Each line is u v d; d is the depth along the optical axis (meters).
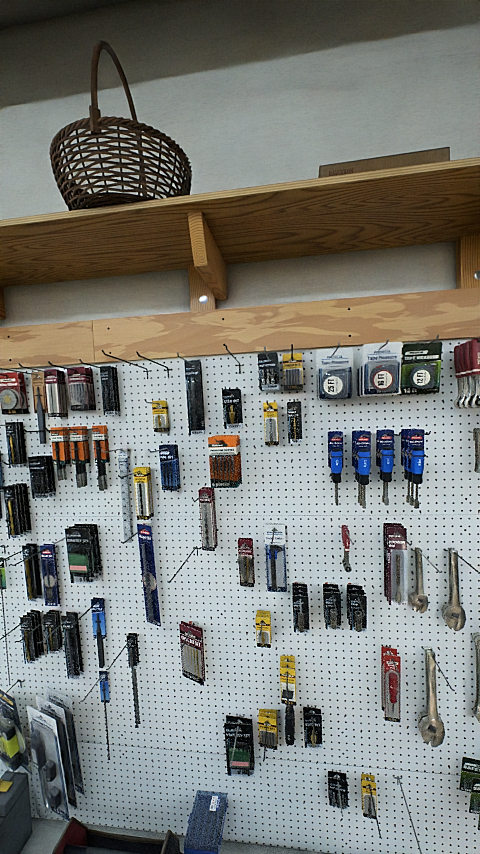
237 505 1.288
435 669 1.174
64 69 1.344
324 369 1.136
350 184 0.859
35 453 1.385
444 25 1.165
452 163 0.817
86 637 1.396
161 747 1.376
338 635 1.262
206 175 1.293
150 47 1.296
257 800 1.334
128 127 0.841
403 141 1.199
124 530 1.326
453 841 1.244
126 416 1.327
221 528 1.300
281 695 1.215
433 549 1.204
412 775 1.252
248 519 1.290
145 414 1.317
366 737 1.267
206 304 1.277
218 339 1.246
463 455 1.176
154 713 1.373
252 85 1.255
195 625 1.321
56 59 1.346
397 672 1.099
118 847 1.223
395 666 1.123
